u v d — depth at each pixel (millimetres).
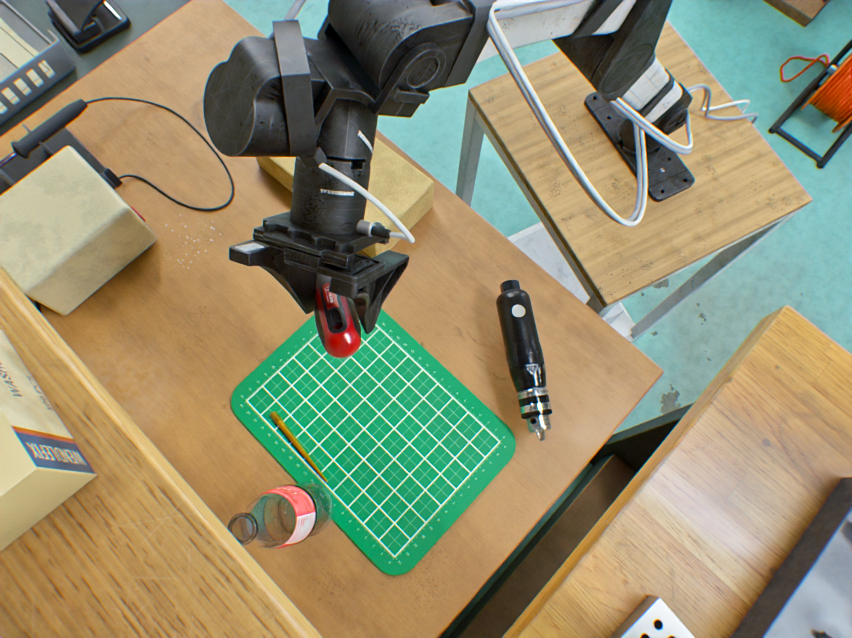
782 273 1700
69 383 251
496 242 790
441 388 723
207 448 701
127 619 222
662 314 1316
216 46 894
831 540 577
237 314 756
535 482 691
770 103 1892
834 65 1691
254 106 345
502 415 716
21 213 695
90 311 756
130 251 755
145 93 865
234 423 711
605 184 851
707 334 1639
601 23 468
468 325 753
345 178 403
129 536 231
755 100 1895
